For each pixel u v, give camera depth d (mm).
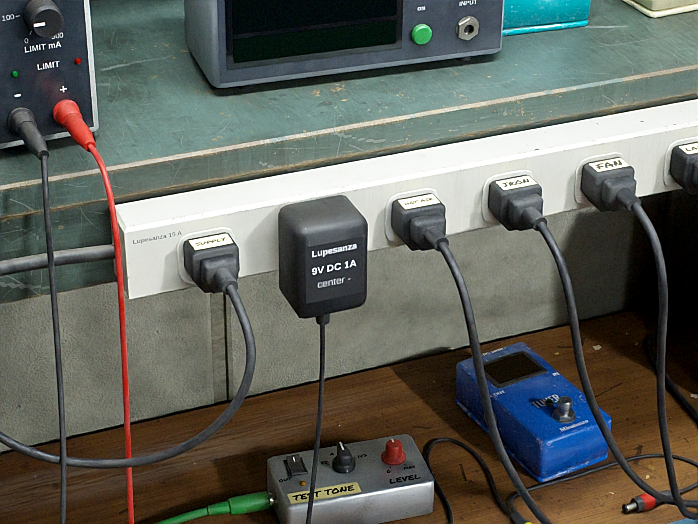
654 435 1281
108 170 884
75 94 888
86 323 1242
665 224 1429
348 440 1271
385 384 1336
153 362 1284
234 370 1318
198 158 902
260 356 1321
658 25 1062
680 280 1463
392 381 1340
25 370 1241
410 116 944
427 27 976
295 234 882
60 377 878
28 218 884
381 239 945
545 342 1392
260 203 902
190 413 1299
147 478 1228
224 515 1192
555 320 1427
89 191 886
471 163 945
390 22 969
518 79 988
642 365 1363
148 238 883
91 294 1231
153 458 884
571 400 1226
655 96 1006
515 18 1039
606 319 1423
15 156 894
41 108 883
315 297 901
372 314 1345
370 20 964
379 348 1365
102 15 1066
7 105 874
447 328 1384
